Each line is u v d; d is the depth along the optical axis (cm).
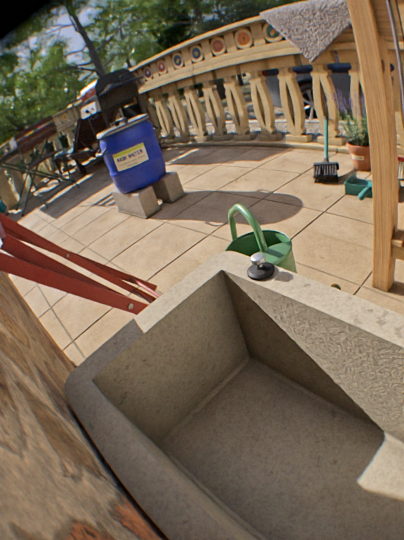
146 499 24.8
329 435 45.2
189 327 46.9
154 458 28.0
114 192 169.6
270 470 43.3
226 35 163.2
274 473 42.8
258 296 45.2
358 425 45.1
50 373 41.3
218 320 50.9
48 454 16.8
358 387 41.0
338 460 42.0
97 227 173.0
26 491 10.2
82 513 14.0
